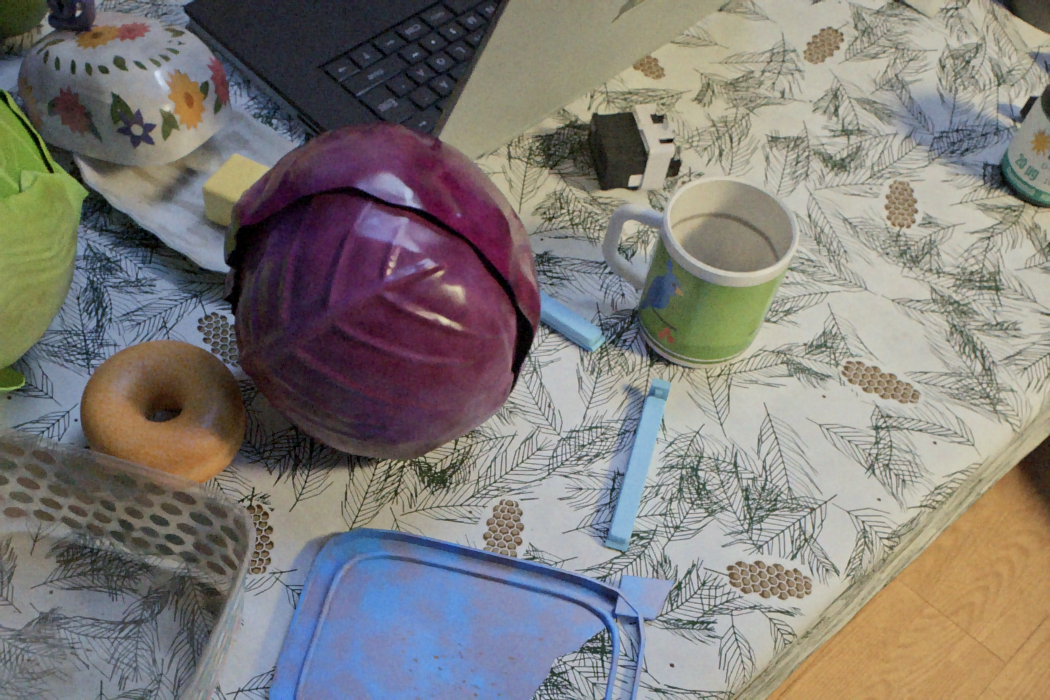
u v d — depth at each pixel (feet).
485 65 1.910
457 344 1.717
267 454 2.089
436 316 1.679
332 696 1.885
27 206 1.752
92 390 1.967
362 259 1.634
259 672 1.903
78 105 2.180
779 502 2.090
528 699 1.901
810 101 2.564
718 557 2.035
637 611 1.953
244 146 2.383
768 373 2.229
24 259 1.765
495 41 1.841
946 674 4.763
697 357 2.177
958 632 4.851
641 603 1.964
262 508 2.037
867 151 2.510
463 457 2.107
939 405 2.199
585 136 2.479
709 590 2.000
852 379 2.233
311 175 1.658
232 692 1.885
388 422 1.804
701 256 2.253
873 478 2.121
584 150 2.461
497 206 1.737
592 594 1.992
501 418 2.152
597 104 2.525
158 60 2.143
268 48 2.469
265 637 1.931
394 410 1.778
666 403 2.184
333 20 2.518
